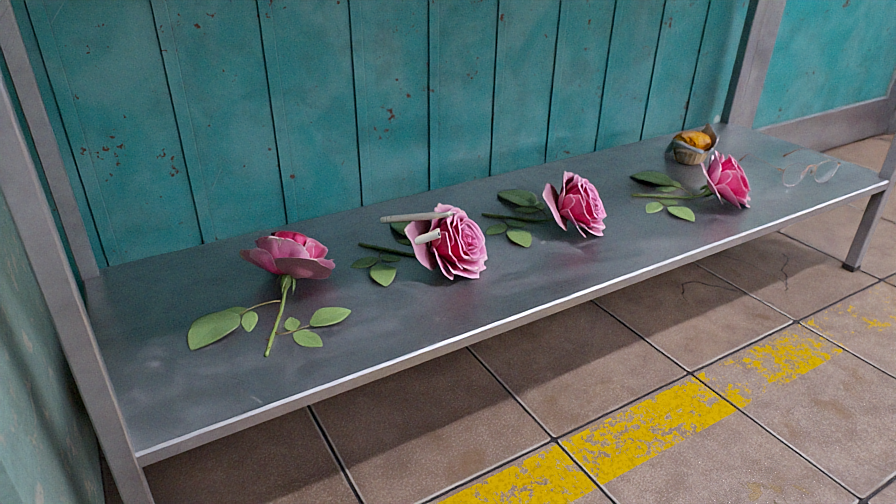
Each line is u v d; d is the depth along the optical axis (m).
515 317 0.844
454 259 0.881
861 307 1.250
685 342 1.147
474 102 1.196
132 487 0.646
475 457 0.912
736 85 1.488
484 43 1.148
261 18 0.927
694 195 1.179
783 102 1.759
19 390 0.548
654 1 1.314
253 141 1.009
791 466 0.903
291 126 1.031
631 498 0.853
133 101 0.893
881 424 0.977
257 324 0.821
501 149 1.283
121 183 0.935
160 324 0.819
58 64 0.824
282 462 0.901
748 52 1.451
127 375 0.734
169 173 0.965
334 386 0.730
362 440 0.937
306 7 0.957
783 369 1.084
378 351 0.776
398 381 1.049
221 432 0.675
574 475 0.885
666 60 1.413
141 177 0.946
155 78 0.894
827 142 1.961
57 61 0.822
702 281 1.325
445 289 0.897
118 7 0.833
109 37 0.843
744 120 1.683
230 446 0.925
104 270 0.931
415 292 0.889
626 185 1.215
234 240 1.013
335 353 0.772
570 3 1.206
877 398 1.027
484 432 0.954
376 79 1.071
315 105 1.036
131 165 0.931
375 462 0.902
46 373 0.694
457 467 0.896
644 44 1.356
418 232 0.910
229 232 1.060
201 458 0.905
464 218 0.926
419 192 1.226
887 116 2.085
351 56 1.029
